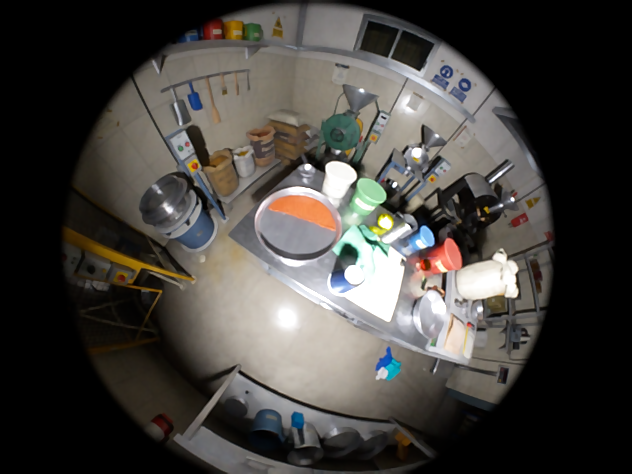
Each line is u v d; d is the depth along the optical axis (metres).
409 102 0.837
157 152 0.598
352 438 0.527
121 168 0.384
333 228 0.509
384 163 1.717
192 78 0.393
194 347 0.835
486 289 0.300
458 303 0.392
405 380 0.932
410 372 0.974
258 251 0.433
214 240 1.268
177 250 1.146
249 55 0.505
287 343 1.020
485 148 0.600
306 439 0.424
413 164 1.140
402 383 0.917
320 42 0.581
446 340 0.343
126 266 0.387
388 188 1.574
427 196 1.665
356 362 1.009
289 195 0.532
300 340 1.046
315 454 0.350
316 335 1.082
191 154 0.597
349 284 0.319
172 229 0.779
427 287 0.477
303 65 0.919
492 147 0.522
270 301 1.143
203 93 0.569
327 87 1.126
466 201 0.881
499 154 0.496
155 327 0.782
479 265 0.355
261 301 1.130
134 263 0.441
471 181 0.839
